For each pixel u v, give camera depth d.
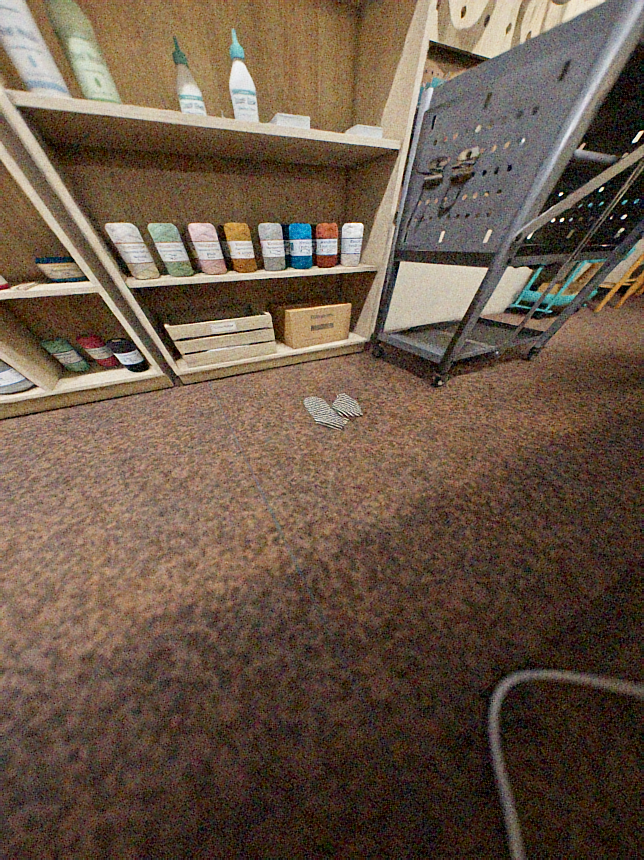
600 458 0.655
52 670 0.347
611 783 0.269
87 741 0.297
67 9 0.427
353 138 0.637
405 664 0.346
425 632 0.374
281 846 0.244
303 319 1.003
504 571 0.439
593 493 0.568
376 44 0.632
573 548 0.470
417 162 0.649
